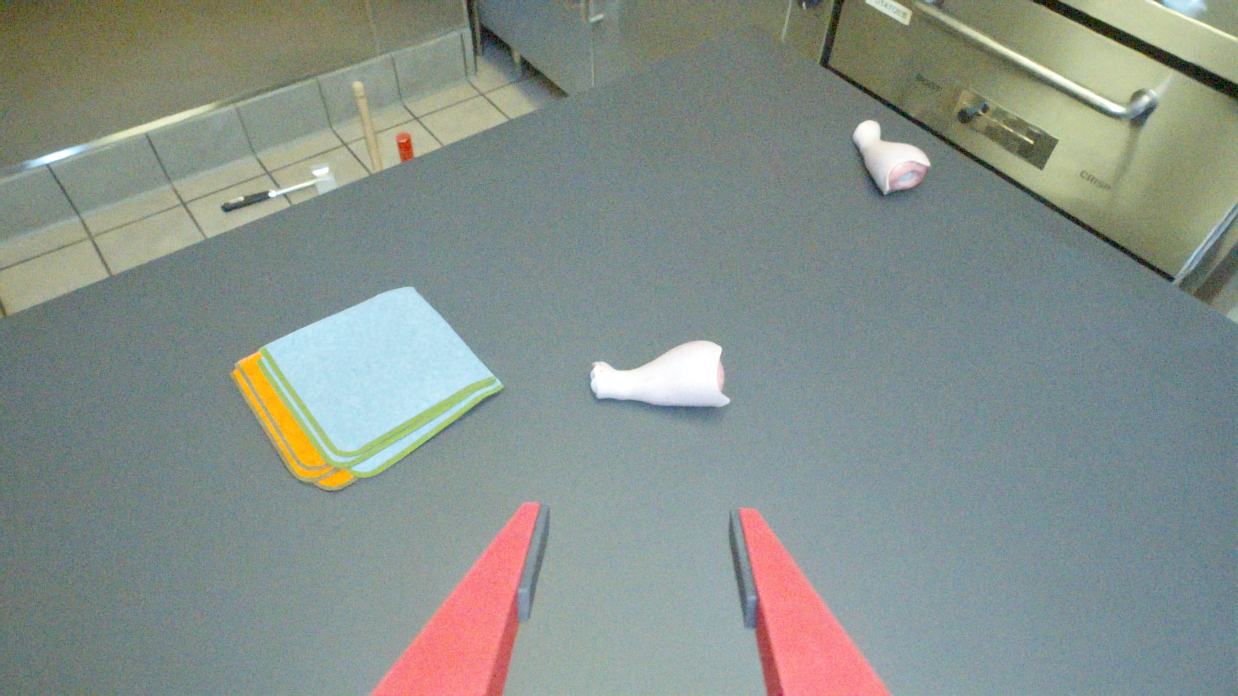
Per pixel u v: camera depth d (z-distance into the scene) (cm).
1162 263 101.7
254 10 188.0
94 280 180.1
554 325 76.9
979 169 94.5
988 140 113.3
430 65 224.4
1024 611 60.6
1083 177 104.7
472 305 78.1
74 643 56.7
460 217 86.0
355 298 78.1
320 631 57.8
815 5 126.5
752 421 70.6
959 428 71.0
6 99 169.4
